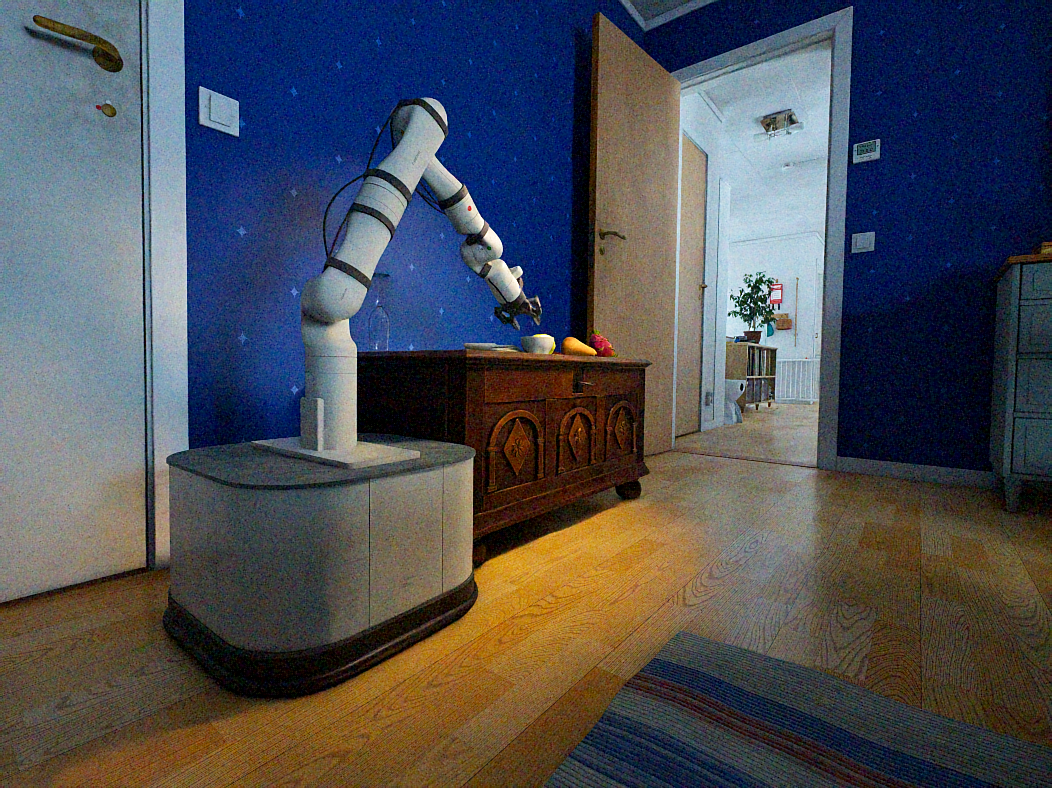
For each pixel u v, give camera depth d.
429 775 0.566
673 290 2.806
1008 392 1.680
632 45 2.430
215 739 0.616
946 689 0.734
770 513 1.637
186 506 0.805
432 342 1.736
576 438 1.454
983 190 2.033
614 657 0.804
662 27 2.857
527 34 2.087
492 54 1.925
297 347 1.360
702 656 0.792
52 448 0.983
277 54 1.293
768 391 6.378
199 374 1.177
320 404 0.905
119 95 1.046
